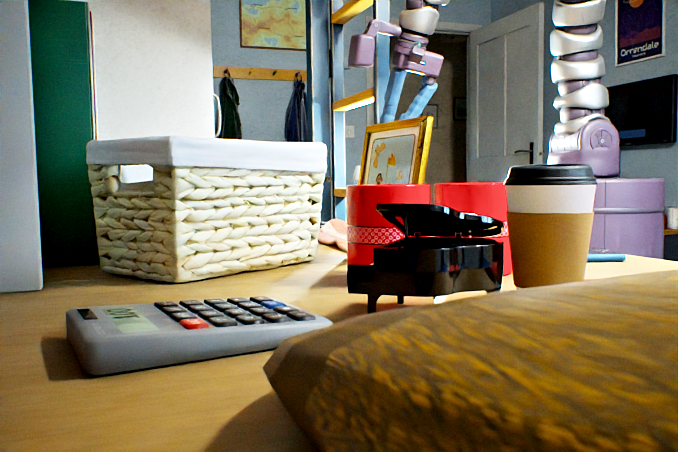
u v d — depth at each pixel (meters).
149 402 0.283
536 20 4.179
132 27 1.821
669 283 0.182
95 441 0.241
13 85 0.563
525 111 4.353
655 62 3.511
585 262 0.457
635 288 0.163
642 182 1.335
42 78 0.732
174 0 1.855
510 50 4.490
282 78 4.478
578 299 0.158
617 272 0.646
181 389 0.300
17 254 0.574
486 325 0.143
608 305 0.149
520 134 4.418
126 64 1.823
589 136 1.395
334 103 1.880
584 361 0.120
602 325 0.135
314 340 0.181
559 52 1.422
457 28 4.919
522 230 0.455
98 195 0.677
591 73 1.401
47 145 0.739
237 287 0.587
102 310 0.395
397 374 0.131
